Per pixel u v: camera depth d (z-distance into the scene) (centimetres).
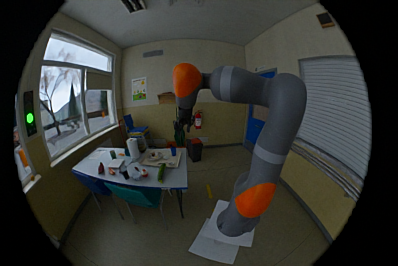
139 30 133.0
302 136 100.7
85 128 118.7
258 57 170.9
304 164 86.3
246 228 36.6
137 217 91.7
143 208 108.2
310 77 67.6
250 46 184.5
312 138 80.0
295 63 83.0
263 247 41.3
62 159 52.8
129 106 243.2
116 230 62.1
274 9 44.2
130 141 103.0
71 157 76.1
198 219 98.5
